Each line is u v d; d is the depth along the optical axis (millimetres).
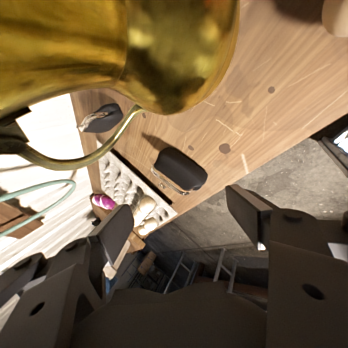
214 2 65
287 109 121
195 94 100
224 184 208
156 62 69
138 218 389
